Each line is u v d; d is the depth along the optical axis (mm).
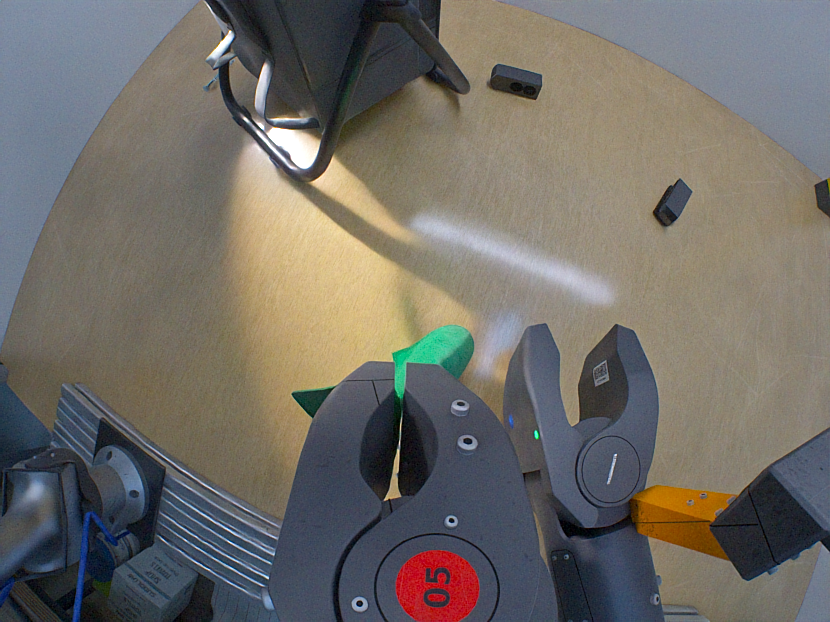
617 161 395
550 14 448
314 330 361
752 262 369
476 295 365
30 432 959
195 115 423
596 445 147
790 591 266
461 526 67
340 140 402
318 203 387
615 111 413
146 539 272
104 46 368
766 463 314
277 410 347
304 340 360
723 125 416
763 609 265
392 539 63
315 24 196
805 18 217
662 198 378
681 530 93
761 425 325
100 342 362
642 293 363
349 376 127
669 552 301
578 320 359
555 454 148
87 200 405
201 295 370
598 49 440
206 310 367
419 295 366
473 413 106
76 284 378
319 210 385
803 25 225
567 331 357
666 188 389
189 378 353
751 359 343
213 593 893
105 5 326
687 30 343
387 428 123
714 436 327
